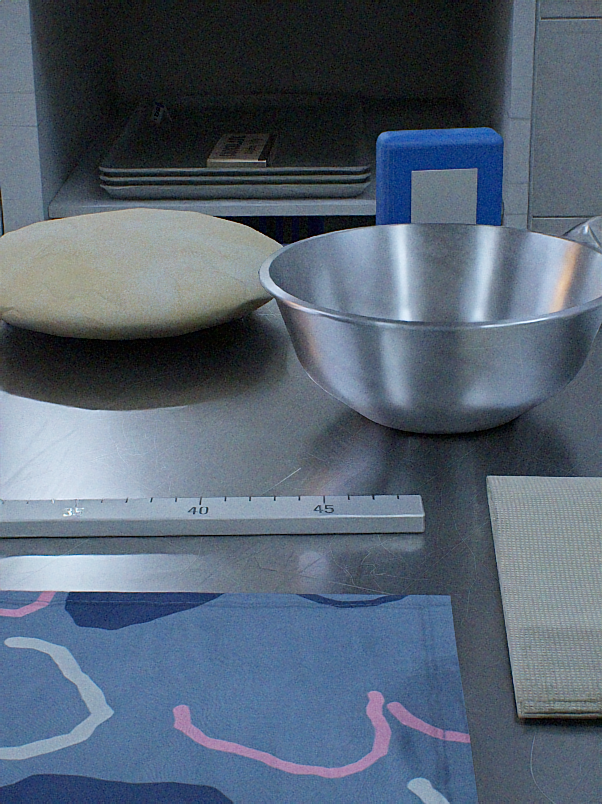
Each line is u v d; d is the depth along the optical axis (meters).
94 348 0.845
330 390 0.717
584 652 0.529
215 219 0.921
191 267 0.838
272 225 3.203
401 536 0.627
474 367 0.676
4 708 0.509
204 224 0.893
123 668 0.532
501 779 0.472
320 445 0.716
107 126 2.870
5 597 0.580
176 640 0.549
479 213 0.957
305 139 2.595
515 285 0.800
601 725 0.499
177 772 0.475
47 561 0.610
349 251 0.801
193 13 3.055
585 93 2.235
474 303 0.810
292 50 3.078
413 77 3.093
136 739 0.492
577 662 0.523
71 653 0.542
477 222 0.958
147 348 0.844
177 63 3.089
